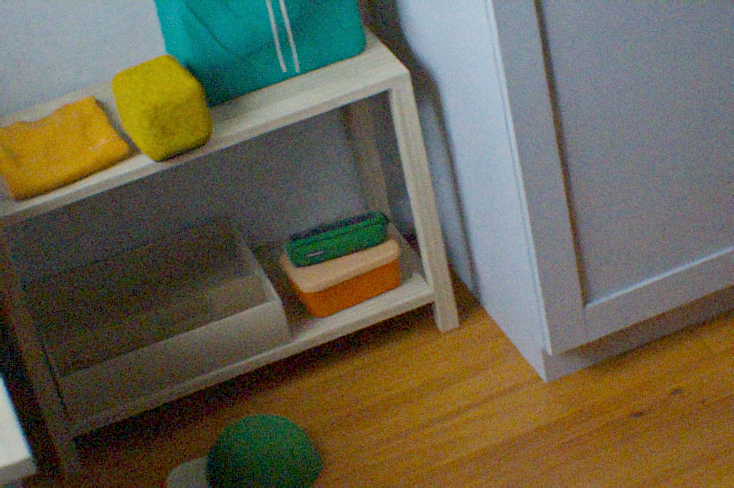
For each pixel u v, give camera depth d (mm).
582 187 2797
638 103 2767
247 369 3034
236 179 3230
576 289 2864
